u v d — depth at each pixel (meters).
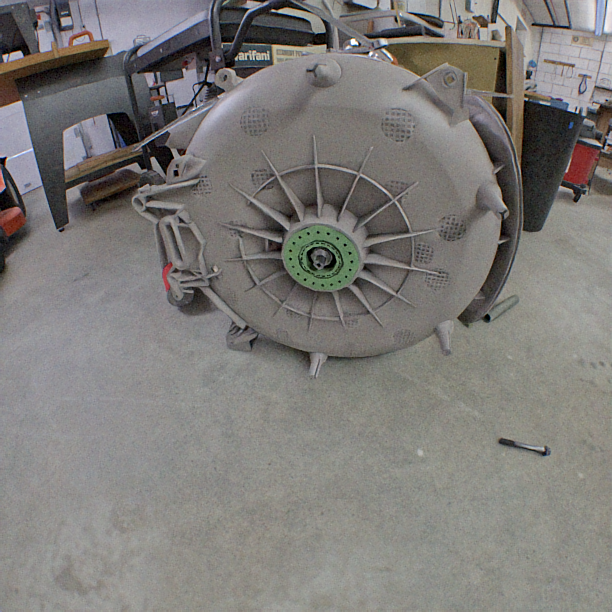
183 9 2.899
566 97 3.661
